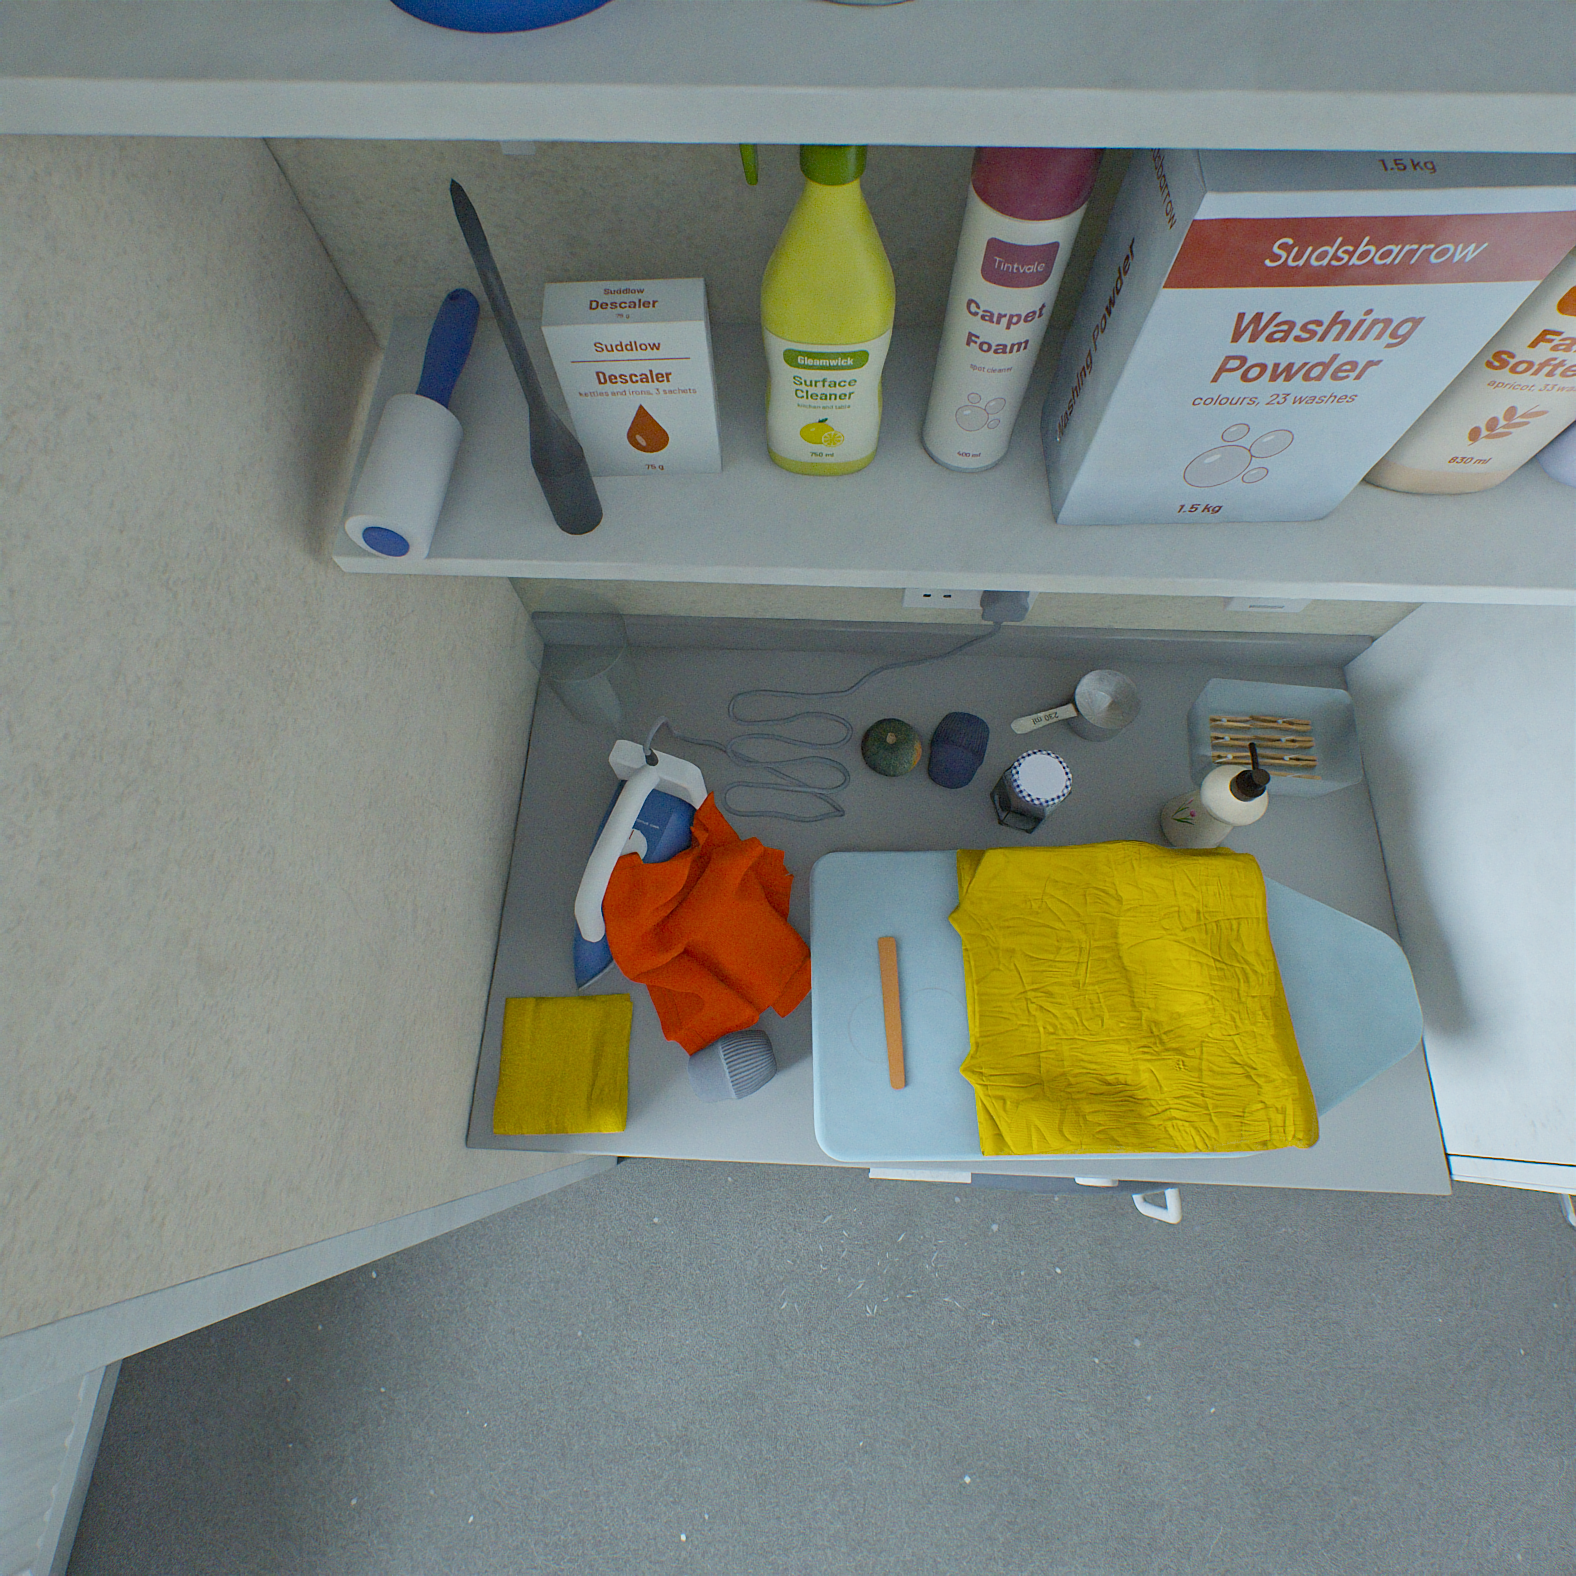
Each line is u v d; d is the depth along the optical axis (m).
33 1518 1.371
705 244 0.608
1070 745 1.076
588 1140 0.925
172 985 0.490
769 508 0.606
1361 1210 1.684
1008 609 0.917
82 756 0.424
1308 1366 1.595
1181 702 1.094
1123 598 1.004
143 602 0.459
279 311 0.566
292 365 0.582
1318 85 0.303
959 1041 0.863
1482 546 0.584
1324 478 0.552
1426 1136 0.911
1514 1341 1.602
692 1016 0.942
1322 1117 0.919
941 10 0.322
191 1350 1.639
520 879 1.028
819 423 0.564
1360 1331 1.613
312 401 0.606
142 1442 1.588
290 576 0.587
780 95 0.310
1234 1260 1.658
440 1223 0.875
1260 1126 0.769
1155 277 0.425
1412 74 0.304
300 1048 0.618
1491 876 0.861
